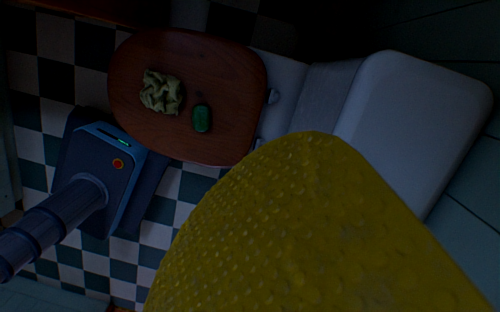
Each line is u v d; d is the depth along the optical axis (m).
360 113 0.289
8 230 0.687
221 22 0.971
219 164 0.726
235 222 0.074
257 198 0.072
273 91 0.641
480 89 0.268
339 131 0.305
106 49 1.039
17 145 1.260
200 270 0.072
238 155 0.710
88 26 1.004
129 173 1.001
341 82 0.354
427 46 0.444
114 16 0.609
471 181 0.296
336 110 0.347
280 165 0.074
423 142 0.297
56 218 0.792
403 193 0.327
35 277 1.691
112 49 1.037
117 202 1.065
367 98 0.281
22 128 1.217
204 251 0.076
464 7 0.367
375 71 0.270
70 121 1.042
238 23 0.968
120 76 0.641
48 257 1.590
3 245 0.646
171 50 0.607
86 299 1.699
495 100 0.286
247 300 0.050
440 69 0.264
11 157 1.246
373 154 0.307
